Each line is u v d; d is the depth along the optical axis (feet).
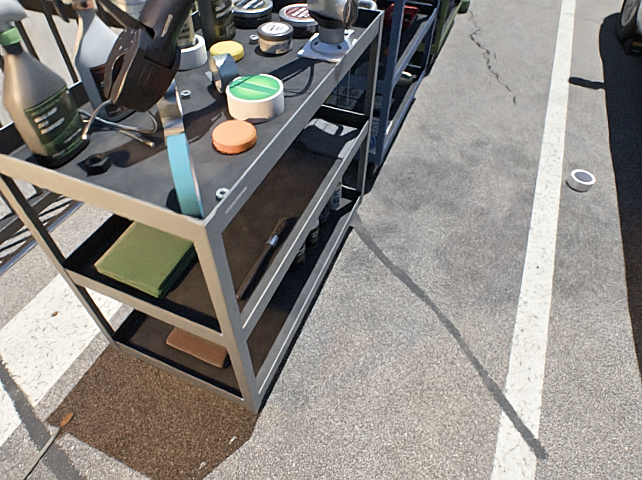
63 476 3.597
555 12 11.435
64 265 3.139
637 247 5.521
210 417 3.959
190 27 3.165
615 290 5.037
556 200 6.135
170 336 3.996
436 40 8.341
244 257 3.385
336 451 3.772
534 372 4.311
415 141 7.104
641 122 7.638
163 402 4.048
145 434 3.843
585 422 3.972
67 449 3.744
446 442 3.836
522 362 4.385
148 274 3.085
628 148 7.067
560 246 5.515
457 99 8.090
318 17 3.328
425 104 7.941
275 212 3.745
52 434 3.829
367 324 4.678
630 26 9.373
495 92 8.306
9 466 3.644
